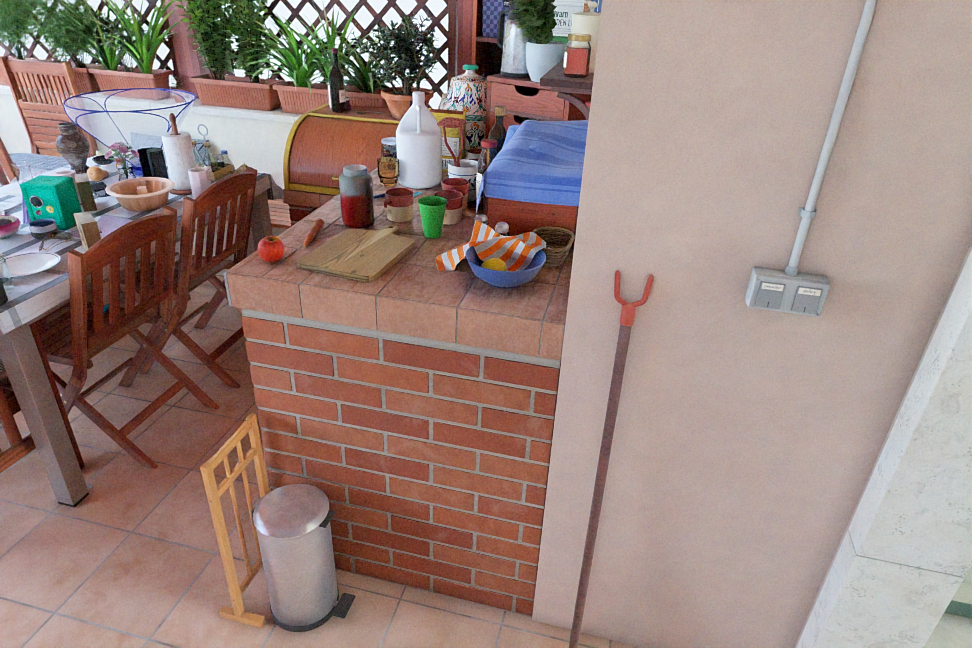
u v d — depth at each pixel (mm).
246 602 1967
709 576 1688
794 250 1226
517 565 1863
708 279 1311
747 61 1112
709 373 1411
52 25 3676
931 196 1140
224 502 2318
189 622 1903
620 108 1199
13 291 1997
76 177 2598
